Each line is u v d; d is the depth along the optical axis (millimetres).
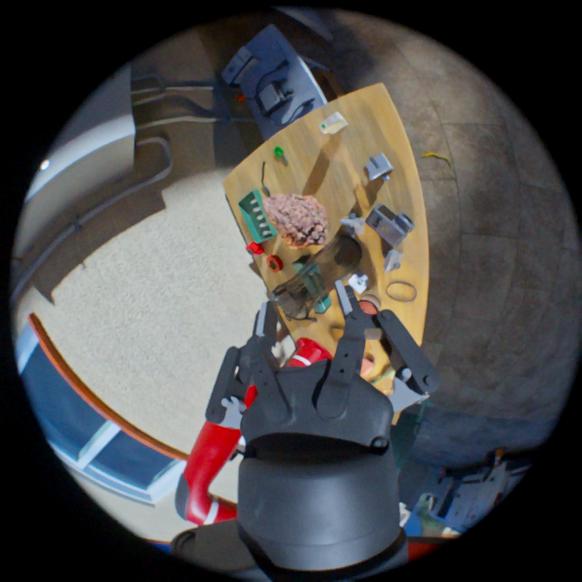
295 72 258
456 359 1018
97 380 244
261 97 365
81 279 221
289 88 320
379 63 246
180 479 159
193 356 520
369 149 214
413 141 515
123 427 257
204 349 552
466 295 769
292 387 86
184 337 496
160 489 307
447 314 929
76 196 136
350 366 78
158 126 272
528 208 234
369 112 164
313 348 715
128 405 315
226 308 611
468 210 536
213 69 266
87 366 223
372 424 58
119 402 291
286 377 91
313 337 703
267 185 395
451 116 282
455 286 803
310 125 235
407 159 187
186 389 493
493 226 464
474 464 1389
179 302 479
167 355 449
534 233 257
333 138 233
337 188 300
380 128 176
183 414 472
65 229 139
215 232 546
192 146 399
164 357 441
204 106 357
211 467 209
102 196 225
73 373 172
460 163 424
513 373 584
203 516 101
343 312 114
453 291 828
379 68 276
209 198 505
